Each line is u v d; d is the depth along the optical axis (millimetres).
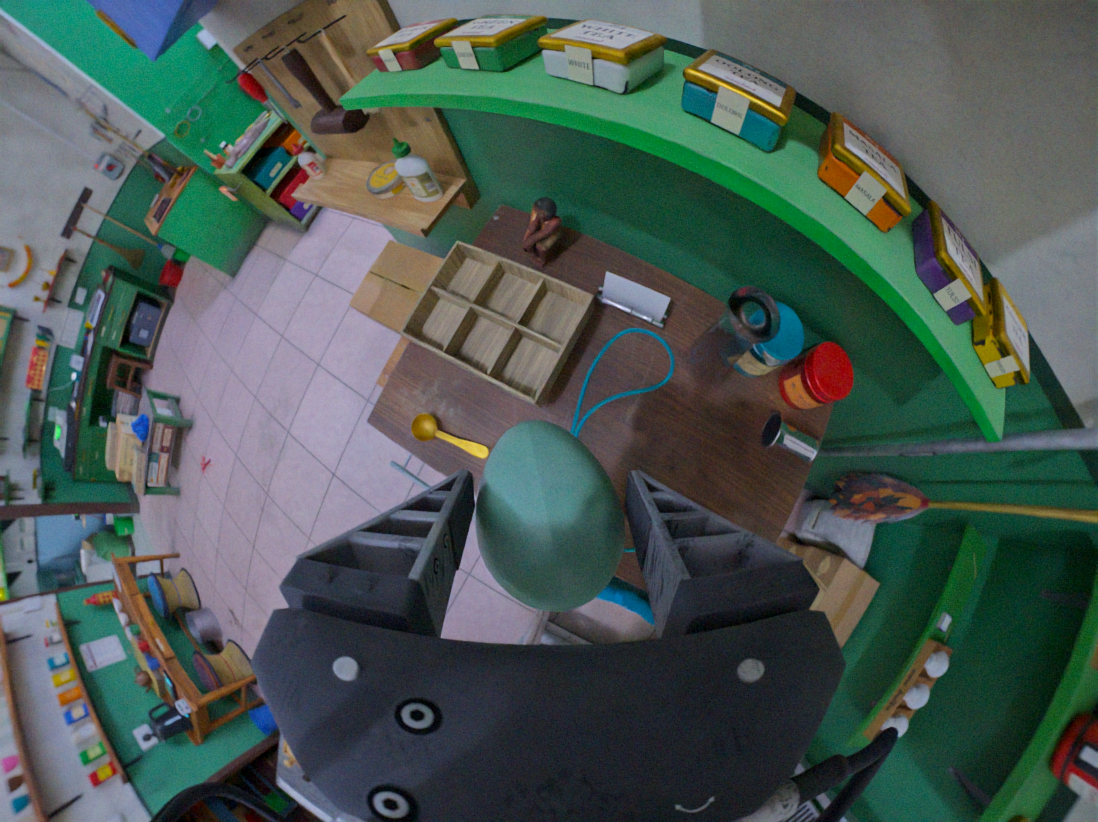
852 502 600
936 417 298
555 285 453
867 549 751
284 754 450
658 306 464
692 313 490
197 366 1612
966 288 81
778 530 441
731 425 467
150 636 697
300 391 1448
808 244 278
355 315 1453
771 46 100
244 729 927
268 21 126
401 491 1338
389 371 1171
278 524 1394
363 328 1439
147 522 1620
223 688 904
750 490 454
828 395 357
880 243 124
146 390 1235
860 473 639
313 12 125
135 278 1326
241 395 1507
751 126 124
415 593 78
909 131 78
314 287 1510
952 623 282
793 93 104
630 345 495
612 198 406
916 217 110
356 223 1527
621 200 401
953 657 234
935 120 55
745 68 107
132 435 1073
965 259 79
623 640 1182
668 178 321
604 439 485
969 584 287
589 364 499
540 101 155
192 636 1247
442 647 60
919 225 107
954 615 285
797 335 370
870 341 324
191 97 485
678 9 107
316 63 226
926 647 285
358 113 324
